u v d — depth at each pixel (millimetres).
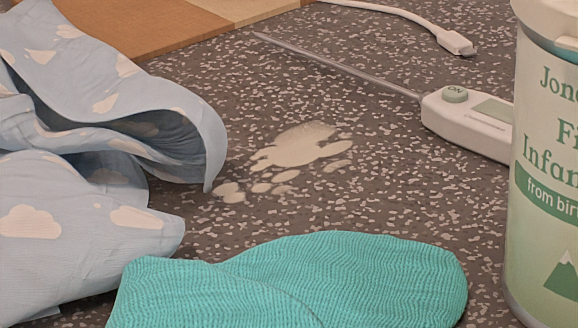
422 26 731
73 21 742
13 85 545
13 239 482
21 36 602
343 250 509
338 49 706
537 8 421
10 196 490
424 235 539
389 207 559
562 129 432
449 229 542
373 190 573
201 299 452
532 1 423
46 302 483
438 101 614
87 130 545
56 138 542
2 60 544
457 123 599
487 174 582
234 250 533
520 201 466
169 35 719
